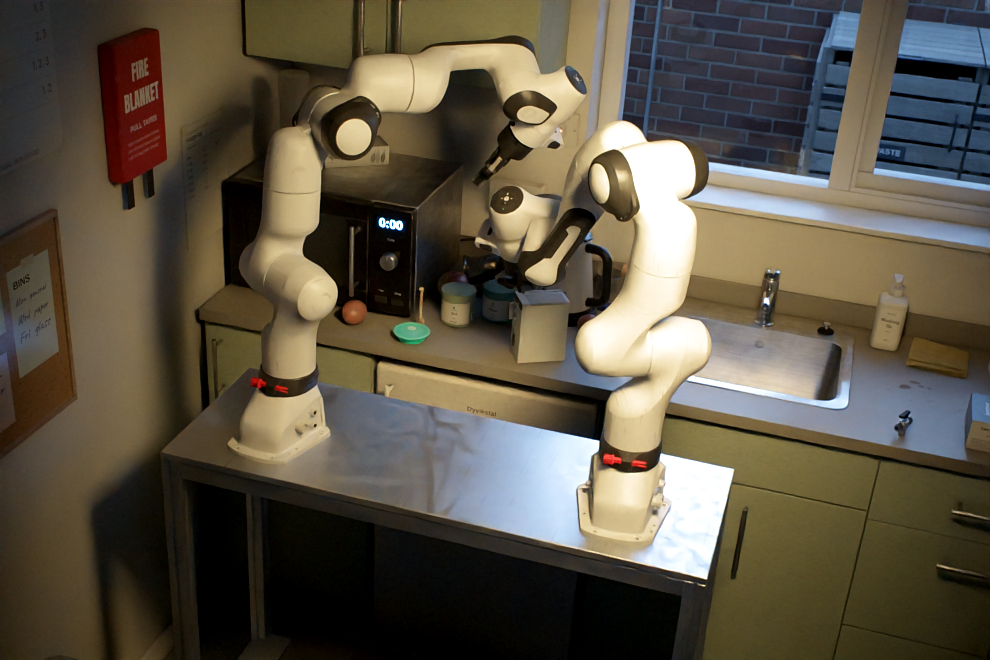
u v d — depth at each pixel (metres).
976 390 2.916
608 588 3.070
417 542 3.183
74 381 2.595
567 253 2.378
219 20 2.935
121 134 2.552
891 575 2.818
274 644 3.101
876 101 3.097
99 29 2.478
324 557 3.305
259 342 3.071
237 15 3.015
